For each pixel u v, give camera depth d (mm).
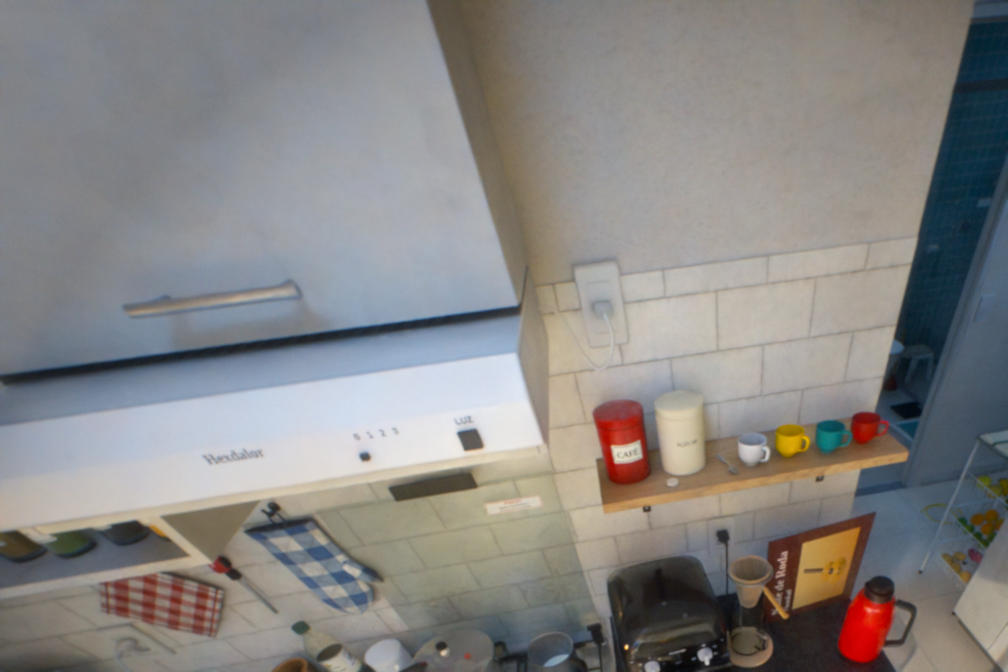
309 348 526
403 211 465
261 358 513
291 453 478
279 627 1201
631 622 991
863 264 852
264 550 1033
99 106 383
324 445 479
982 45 3115
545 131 654
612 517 1157
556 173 687
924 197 801
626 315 836
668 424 878
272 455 476
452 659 1129
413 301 520
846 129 716
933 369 4690
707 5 600
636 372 912
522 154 666
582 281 775
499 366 470
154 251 450
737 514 1231
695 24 610
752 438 958
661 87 645
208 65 379
